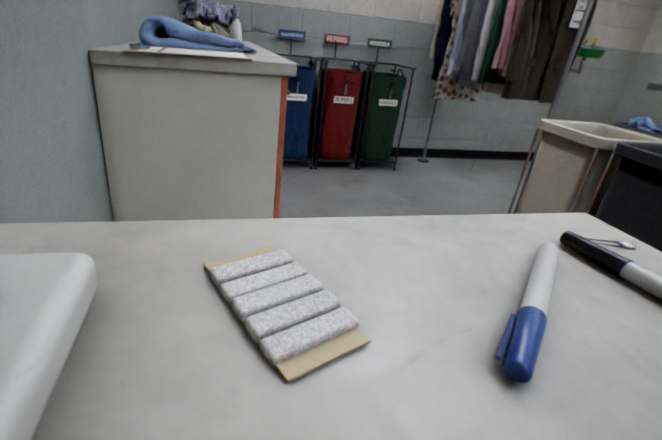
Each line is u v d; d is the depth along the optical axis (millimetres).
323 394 142
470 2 2628
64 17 756
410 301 199
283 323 166
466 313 194
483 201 2814
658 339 188
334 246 244
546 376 159
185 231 244
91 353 149
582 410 145
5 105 542
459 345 172
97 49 900
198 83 986
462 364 162
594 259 250
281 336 159
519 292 215
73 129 804
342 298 196
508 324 176
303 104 2869
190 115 1018
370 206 2533
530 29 2133
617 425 140
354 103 2959
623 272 233
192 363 149
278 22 2937
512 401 146
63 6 751
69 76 783
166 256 216
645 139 1925
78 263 158
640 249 281
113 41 1120
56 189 716
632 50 3748
